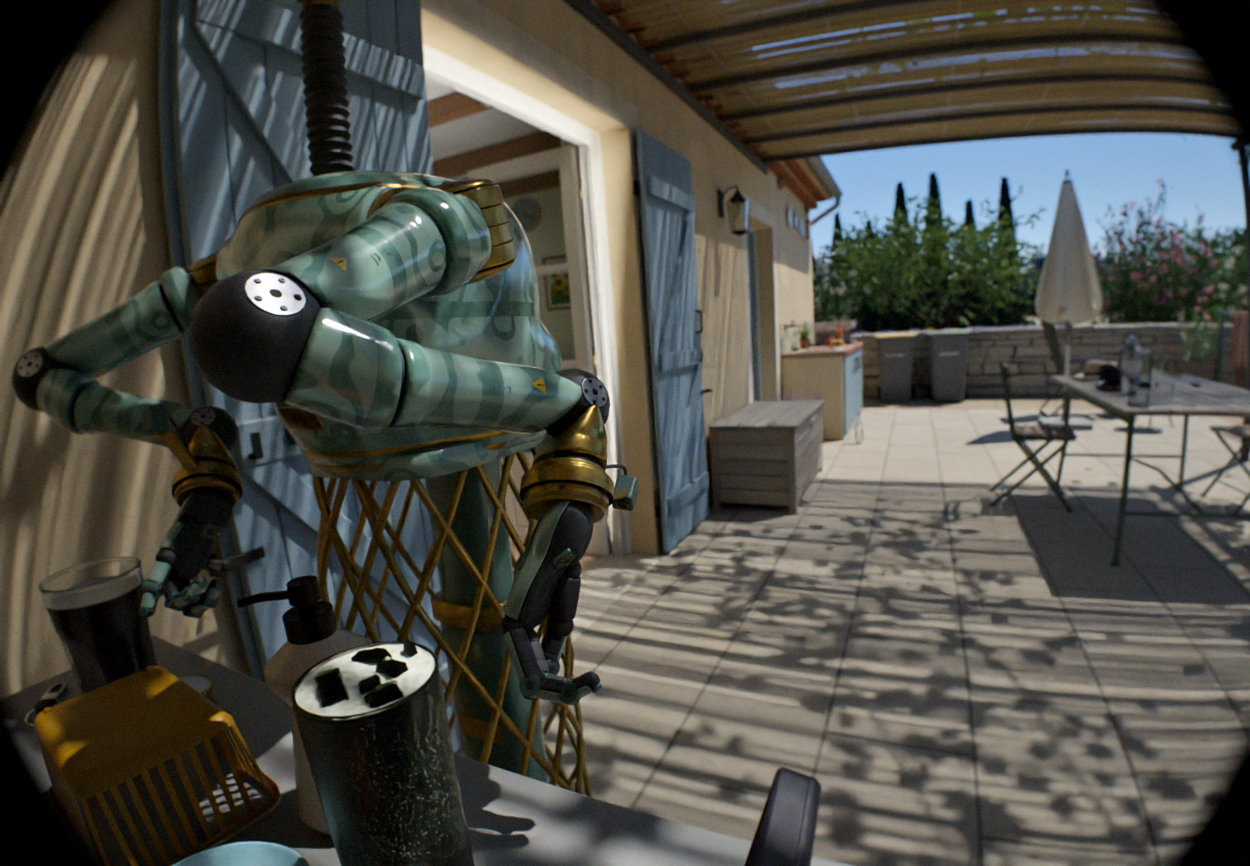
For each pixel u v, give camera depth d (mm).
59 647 855
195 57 977
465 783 417
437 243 422
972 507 3540
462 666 621
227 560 1084
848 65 3022
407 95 1463
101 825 352
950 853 1211
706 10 2531
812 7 2505
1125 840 1131
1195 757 1314
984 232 9509
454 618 770
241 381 293
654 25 2673
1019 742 1531
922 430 6058
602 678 2060
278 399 317
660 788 1521
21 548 809
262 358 288
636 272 2889
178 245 1014
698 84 3369
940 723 1660
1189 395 2603
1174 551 2588
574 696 354
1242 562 2352
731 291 4338
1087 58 2814
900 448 5304
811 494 4090
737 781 1522
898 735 1632
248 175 1104
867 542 3134
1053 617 2170
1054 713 1626
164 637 1026
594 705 1908
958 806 1344
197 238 1021
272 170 1155
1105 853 1115
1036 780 1382
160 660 605
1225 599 2072
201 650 1090
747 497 3805
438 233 424
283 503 1184
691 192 3383
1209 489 3260
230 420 600
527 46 2023
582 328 2969
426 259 413
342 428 558
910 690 1836
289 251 498
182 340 1035
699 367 3491
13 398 798
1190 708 1512
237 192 1086
